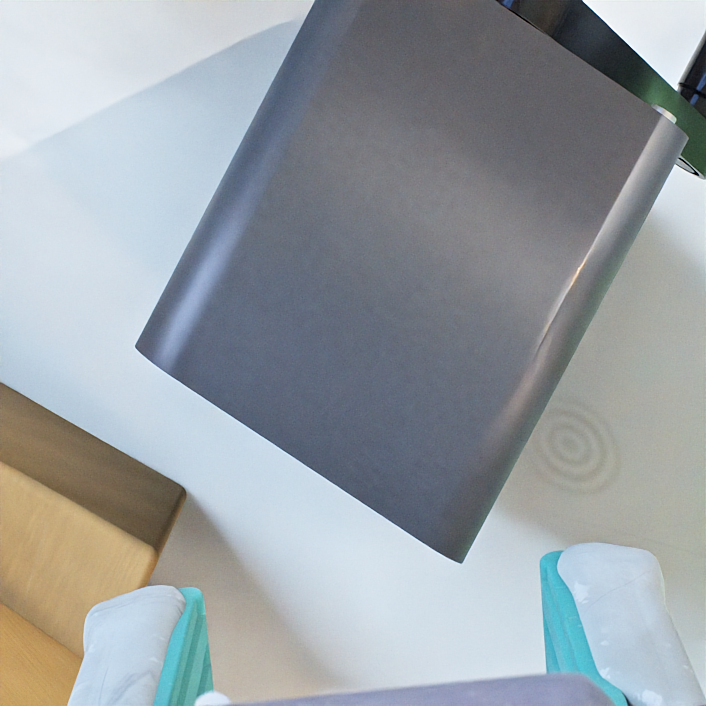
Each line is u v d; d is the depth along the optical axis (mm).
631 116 297
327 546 410
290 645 411
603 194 298
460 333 299
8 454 342
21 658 312
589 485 411
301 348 298
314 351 298
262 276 298
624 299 408
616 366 409
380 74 296
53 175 405
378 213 297
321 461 299
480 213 298
